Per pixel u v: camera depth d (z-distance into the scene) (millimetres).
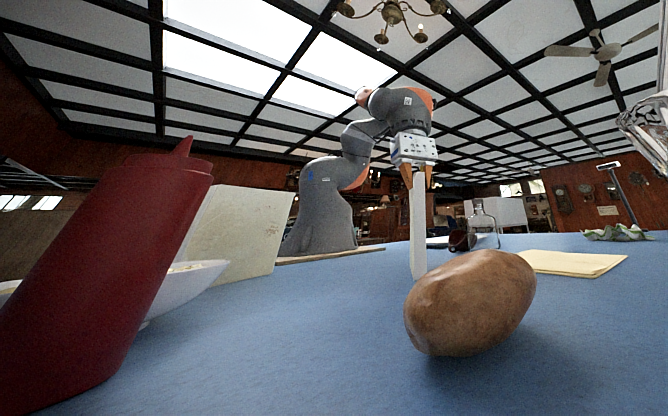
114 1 1806
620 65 2958
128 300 138
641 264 334
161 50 2277
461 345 117
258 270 427
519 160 7687
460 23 2161
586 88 3581
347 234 754
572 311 184
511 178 10445
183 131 4180
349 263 522
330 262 558
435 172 8728
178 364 142
